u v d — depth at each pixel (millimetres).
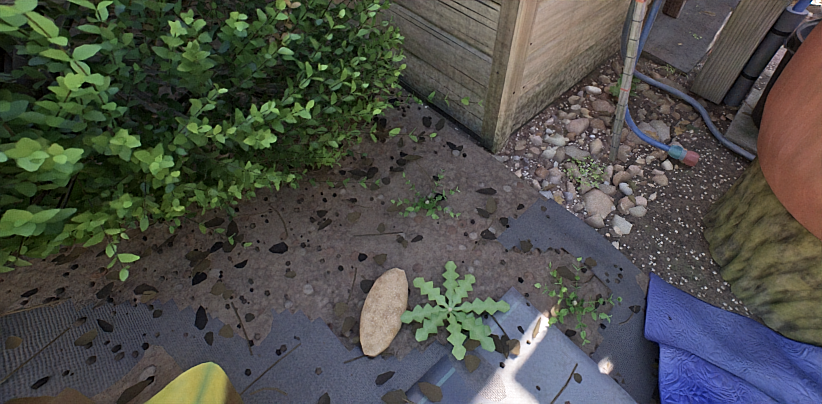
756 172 812
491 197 876
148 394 616
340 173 908
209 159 514
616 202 1007
